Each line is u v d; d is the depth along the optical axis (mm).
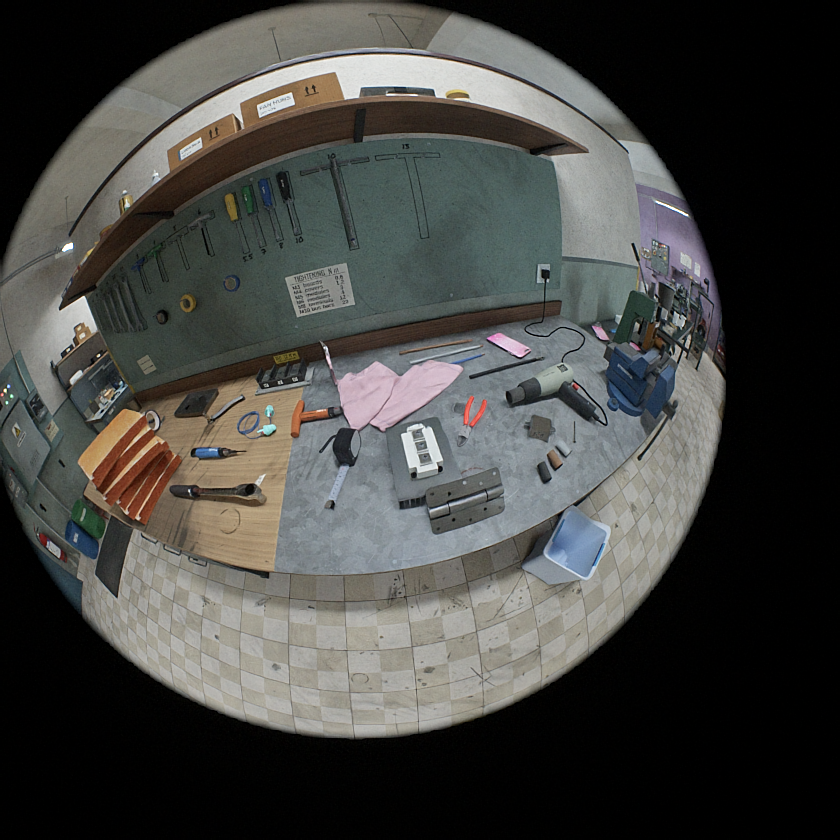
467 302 793
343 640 525
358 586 790
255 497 388
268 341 849
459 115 294
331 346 843
